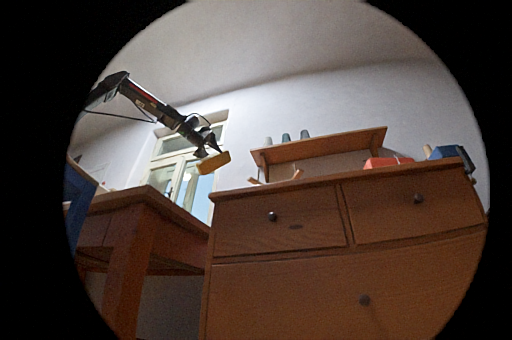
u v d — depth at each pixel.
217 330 0.427
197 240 0.719
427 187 0.490
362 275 0.423
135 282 0.411
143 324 0.867
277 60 1.628
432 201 0.467
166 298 0.920
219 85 1.812
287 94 1.593
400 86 1.358
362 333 0.363
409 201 0.483
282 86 1.679
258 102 1.624
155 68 1.590
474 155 0.929
